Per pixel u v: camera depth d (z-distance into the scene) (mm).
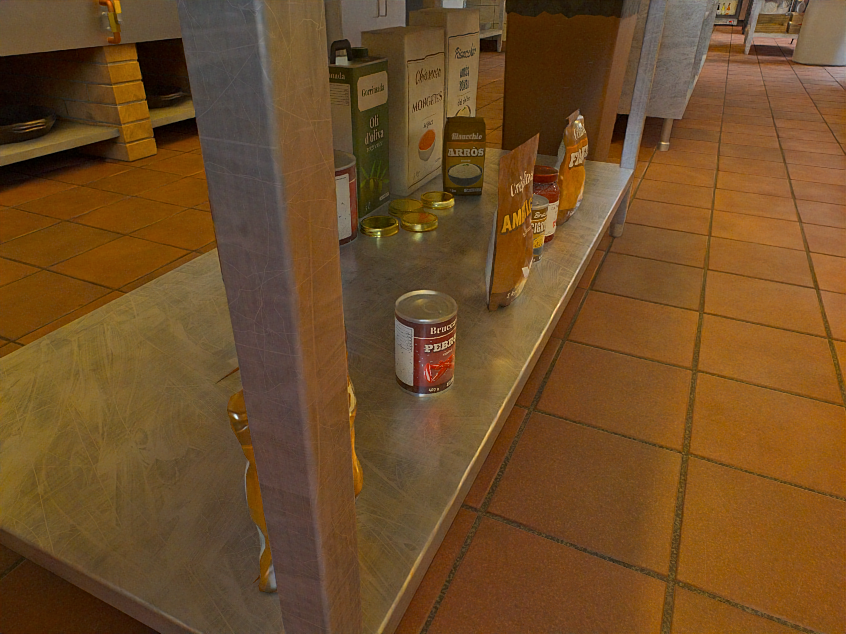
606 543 779
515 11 1643
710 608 701
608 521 811
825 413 1019
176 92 2731
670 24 2328
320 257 260
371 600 487
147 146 2356
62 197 1940
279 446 301
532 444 943
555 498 846
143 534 541
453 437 660
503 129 1823
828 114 3311
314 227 251
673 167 2340
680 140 2734
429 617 689
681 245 1655
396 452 638
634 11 1720
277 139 217
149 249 1585
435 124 1424
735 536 792
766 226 1791
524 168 876
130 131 2271
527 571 741
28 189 2007
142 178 2129
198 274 1008
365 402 712
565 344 1201
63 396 714
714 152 2553
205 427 669
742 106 3490
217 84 216
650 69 1471
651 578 735
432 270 1033
